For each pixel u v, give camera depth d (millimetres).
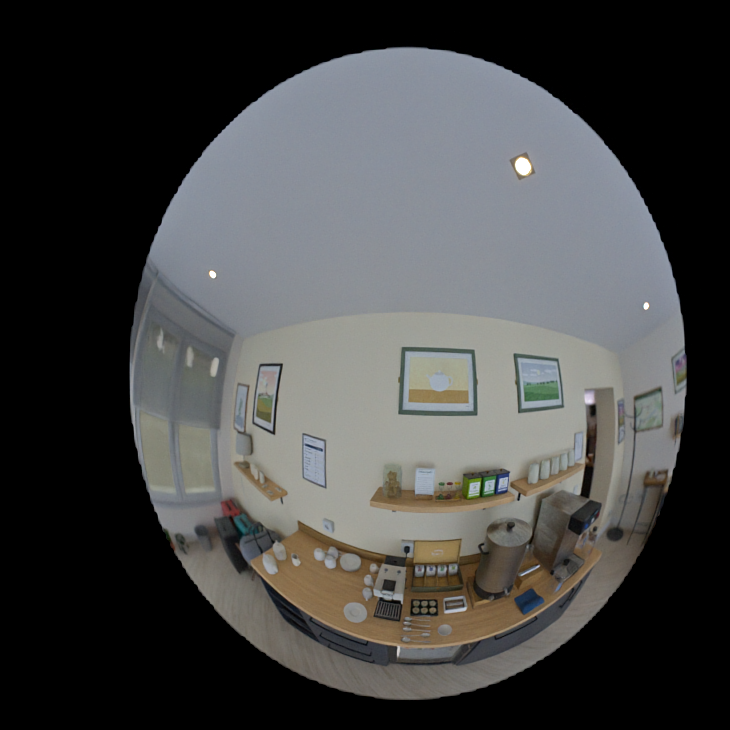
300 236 455
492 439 834
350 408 956
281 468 881
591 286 387
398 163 252
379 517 776
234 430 999
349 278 770
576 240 254
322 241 517
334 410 961
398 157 232
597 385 761
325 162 199
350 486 837
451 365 952
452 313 1044
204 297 412
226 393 1004
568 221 213
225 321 851
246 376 1136
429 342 1010
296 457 900
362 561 639
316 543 668
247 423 1001
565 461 599
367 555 678
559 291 573
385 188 340
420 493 716
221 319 792
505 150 128
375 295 918
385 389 965
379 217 453
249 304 771
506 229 410
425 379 946
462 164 229
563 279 485
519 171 171
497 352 956
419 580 512
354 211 414
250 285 604
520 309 852
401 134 155
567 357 882
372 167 259
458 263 649
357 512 790
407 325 1052
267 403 1012
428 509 605
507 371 920
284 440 936
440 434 876
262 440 948
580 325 736
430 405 909
